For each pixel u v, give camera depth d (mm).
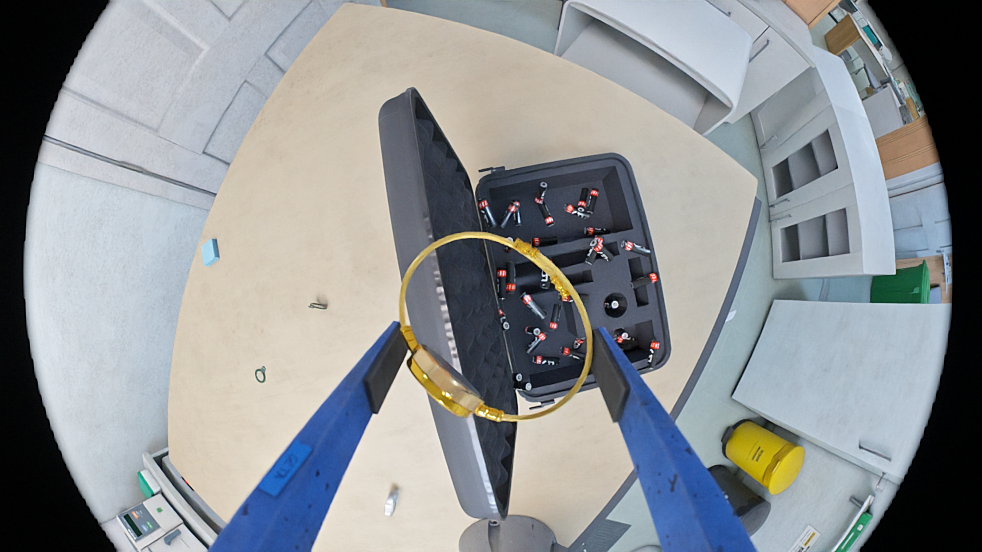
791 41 588
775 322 1174
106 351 436
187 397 611
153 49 290
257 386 597
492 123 596
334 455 52
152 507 405
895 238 838
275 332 600
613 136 582
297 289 601
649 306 466
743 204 559
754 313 1315
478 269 415
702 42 520
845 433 473
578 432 558
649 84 812
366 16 631
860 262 604
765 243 1328
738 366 1307
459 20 1478
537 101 593
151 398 679
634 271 504
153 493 465
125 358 532
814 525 485
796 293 1298
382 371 79
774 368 1045
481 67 604
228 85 602
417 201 202
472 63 605
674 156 573
